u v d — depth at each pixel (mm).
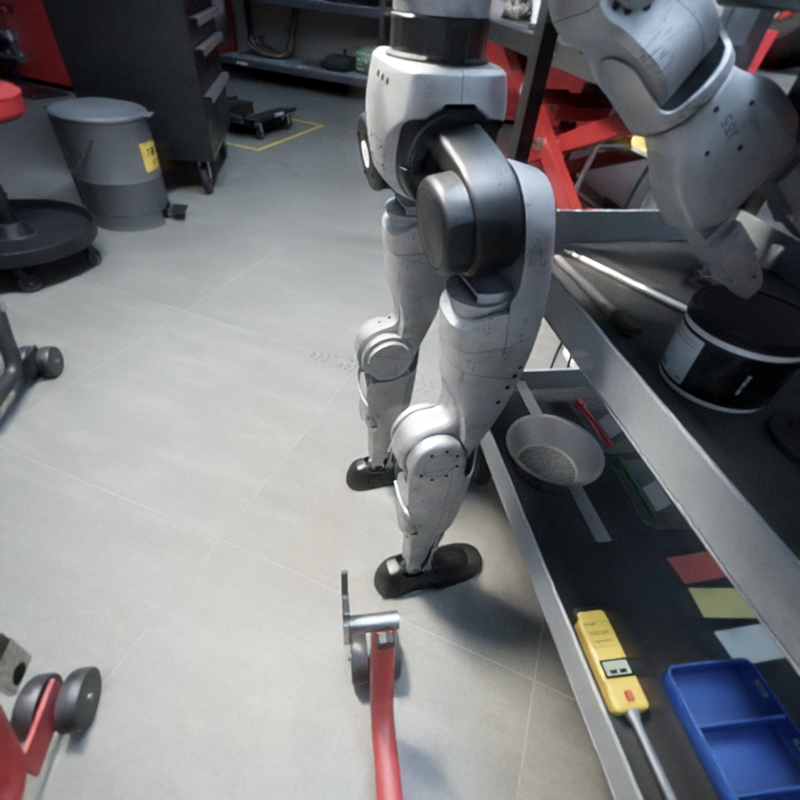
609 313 584
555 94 1976
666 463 391
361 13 3595
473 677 750
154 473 1000
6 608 785
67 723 631
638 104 292
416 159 435
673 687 554
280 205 2178
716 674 589
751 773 520
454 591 851
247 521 929
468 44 408
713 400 465
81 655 739
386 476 995
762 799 505
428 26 397
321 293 1611
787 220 369
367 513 961
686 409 470
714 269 377
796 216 366
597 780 669
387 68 423
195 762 652
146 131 1748
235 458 1045
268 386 1232
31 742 600
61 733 637
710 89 282
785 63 1171
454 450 596
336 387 1248
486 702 726
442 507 676
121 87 1870
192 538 894
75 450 1033
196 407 1156
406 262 661
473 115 428
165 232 1873
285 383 1246
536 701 733
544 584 626
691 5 260
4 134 2592
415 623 804
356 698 718
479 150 402
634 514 762
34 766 606
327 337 1418
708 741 537
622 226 767
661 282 678
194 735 673
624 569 688
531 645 792
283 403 1188
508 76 3559
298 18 4306
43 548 863
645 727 544
